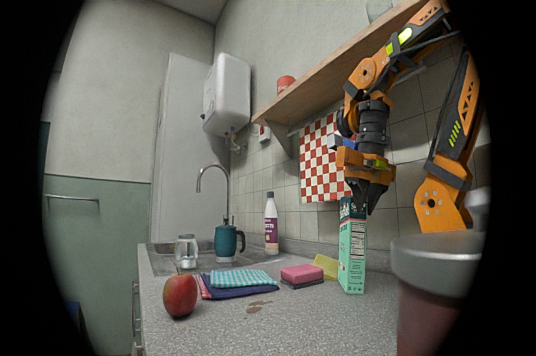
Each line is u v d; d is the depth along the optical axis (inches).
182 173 52.81
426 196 11.66
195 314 13.26
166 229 48.87
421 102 19.41
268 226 33.73
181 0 74.53
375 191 16.57
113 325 53.61
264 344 10.10
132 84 65.74
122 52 64.64
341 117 18.73
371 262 22.18
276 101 29.06
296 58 37.84
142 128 66.26
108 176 58.80
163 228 48.51
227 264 28.28
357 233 16.52
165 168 50.54
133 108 65.22
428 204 11.62
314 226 30.96
